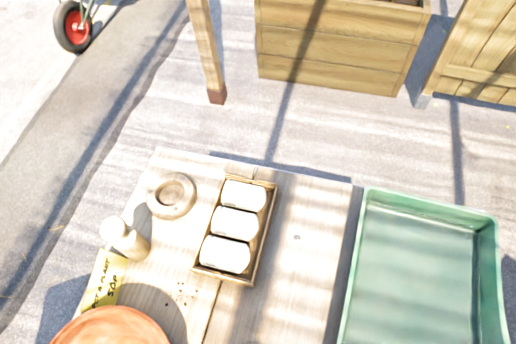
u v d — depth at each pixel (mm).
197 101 1872
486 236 571
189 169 717
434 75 1567
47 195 1593
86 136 1774
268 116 1792
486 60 1441
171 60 2060
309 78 1850
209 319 569
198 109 1840
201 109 1839
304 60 1754
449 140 1659
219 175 706
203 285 588
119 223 522
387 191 603
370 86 1789
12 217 1538
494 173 1548
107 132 1781
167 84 1952
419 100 1720
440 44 2041
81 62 2096
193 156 734
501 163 1575
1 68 2113
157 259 617
